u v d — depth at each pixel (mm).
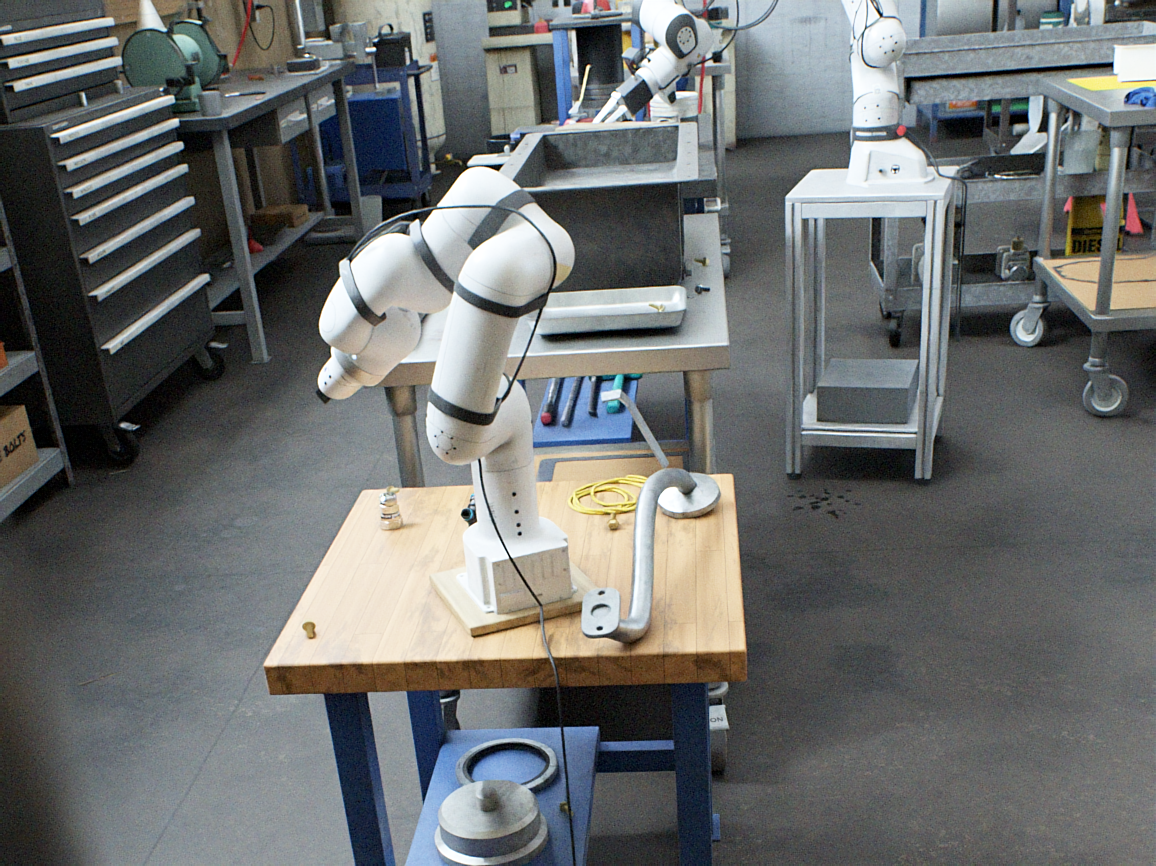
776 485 3818
